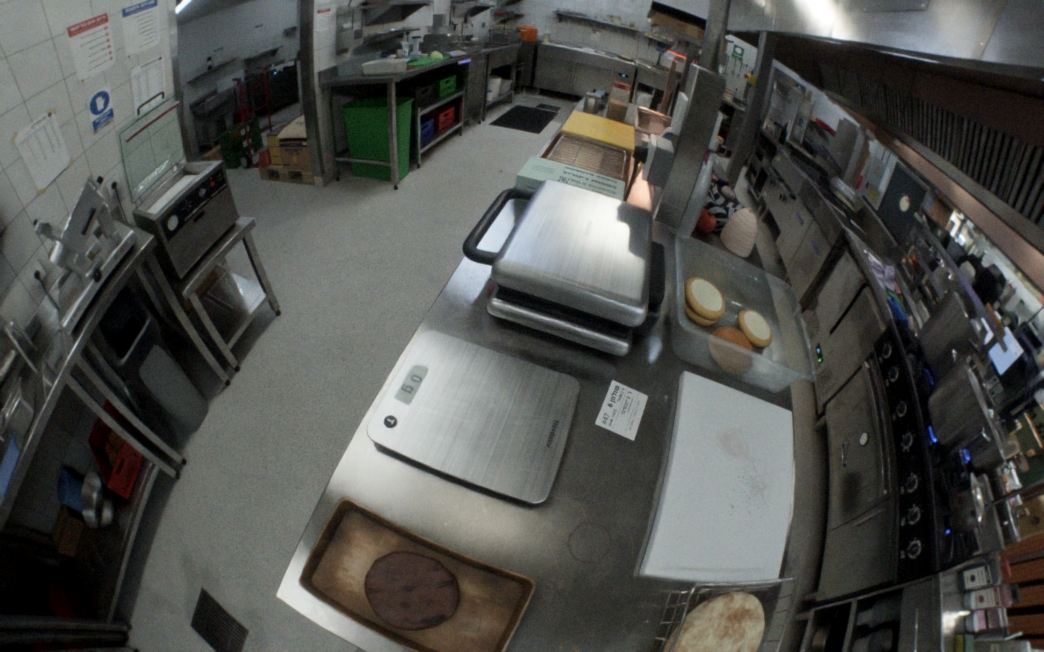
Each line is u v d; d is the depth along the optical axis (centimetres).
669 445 47.4
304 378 148.5
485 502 41.4
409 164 277.6
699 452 44.6
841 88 146.3
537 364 54.9
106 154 54.4
